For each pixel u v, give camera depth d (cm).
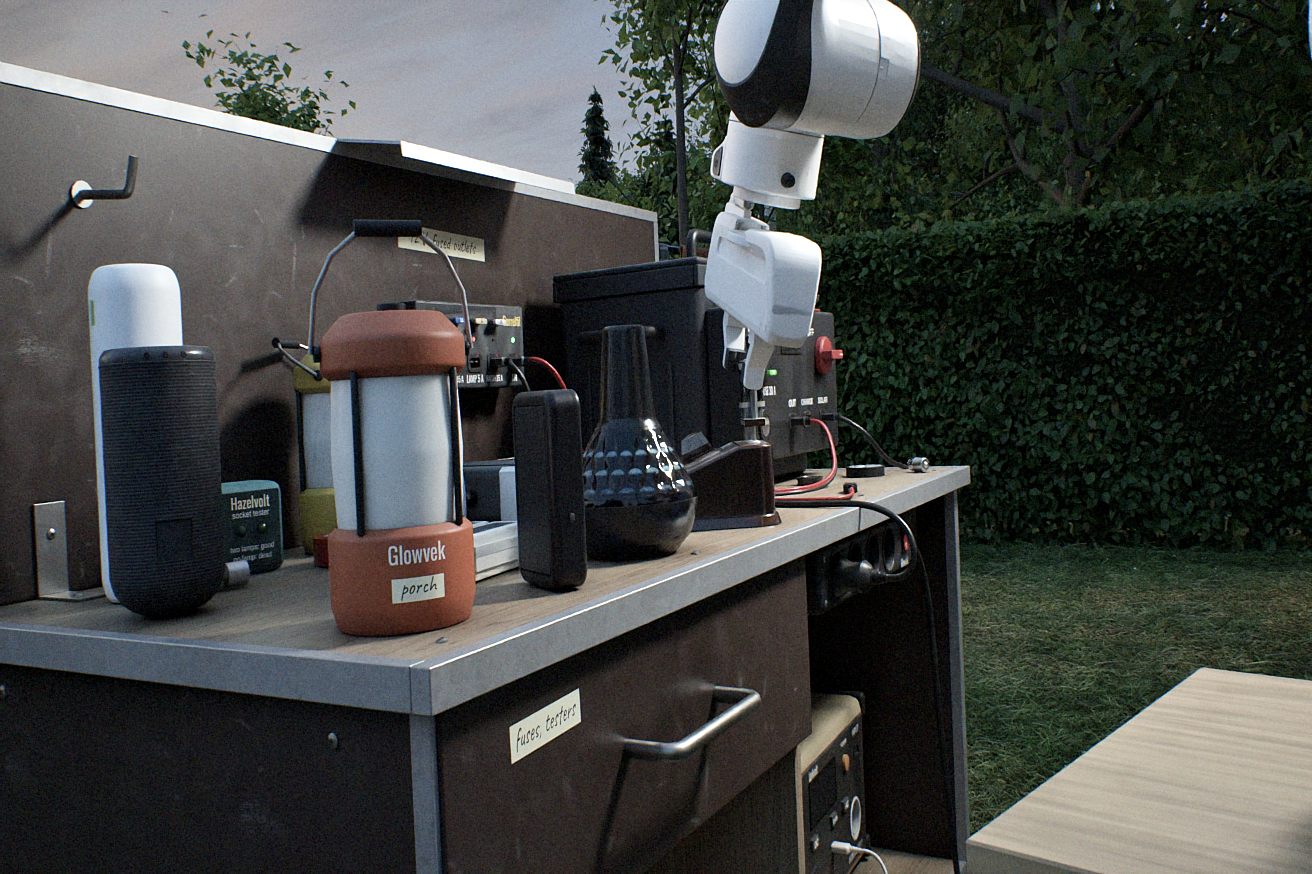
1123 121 957.4
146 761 67.0
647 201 1203.6
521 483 75.1
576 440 72.0
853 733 144.6
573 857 65.4
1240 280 539.5
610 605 67.6
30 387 83.2
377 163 116.5
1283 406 533.6
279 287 104.5
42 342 84.1
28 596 82.6
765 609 91.0
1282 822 56.8
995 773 274.3
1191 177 776.1
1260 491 535.8
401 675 54.0
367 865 57.8
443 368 62.9
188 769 65.0
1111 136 982.3
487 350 125.7
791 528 95.7
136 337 77.6
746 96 83.8
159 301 78.6
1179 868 52.4
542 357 141.9
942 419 617.1
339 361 61.4
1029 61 860.9
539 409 72.1
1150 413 563.1
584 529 72.3
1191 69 842.0
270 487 90.0
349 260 112.5
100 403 77.7
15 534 81.9
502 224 135.3
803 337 93.3
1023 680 354.7
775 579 93.0
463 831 56.7
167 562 69.8
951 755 148.3
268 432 102.8
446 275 125.8
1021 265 583.7
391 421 61.4
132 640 64.7
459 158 114.7
